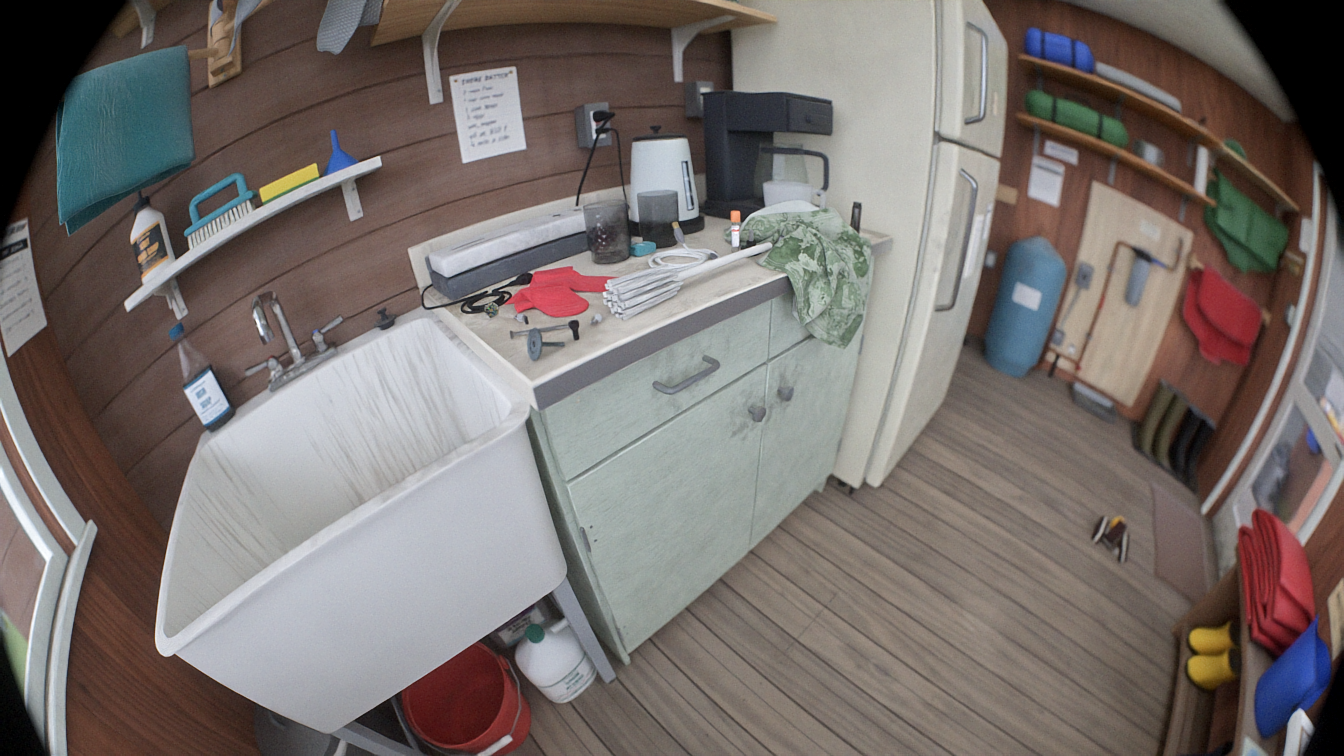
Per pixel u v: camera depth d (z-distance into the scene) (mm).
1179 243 960
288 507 653
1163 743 456
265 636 303
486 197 782
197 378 440
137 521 369
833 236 742
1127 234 1234
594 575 752
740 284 612
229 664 266
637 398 595
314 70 380
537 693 984
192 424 490
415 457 845
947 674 919
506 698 762
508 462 470
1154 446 1402
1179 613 756
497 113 690
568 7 550
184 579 293
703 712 940
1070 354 1860
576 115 798
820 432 1145
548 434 528
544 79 707
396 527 396
